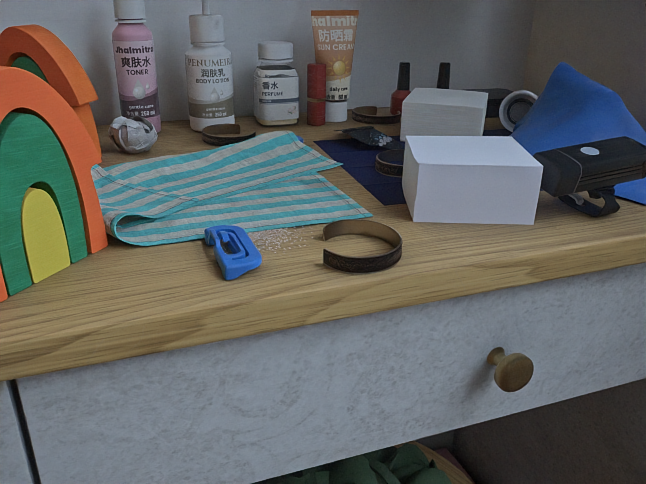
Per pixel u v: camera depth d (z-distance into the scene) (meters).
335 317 0.367
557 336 0.471
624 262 0.439
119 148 0.608
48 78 0.542
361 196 0.503
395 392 0.433
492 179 0.438
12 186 0.329
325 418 0.419
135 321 0.322
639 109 0.728
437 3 0.819
